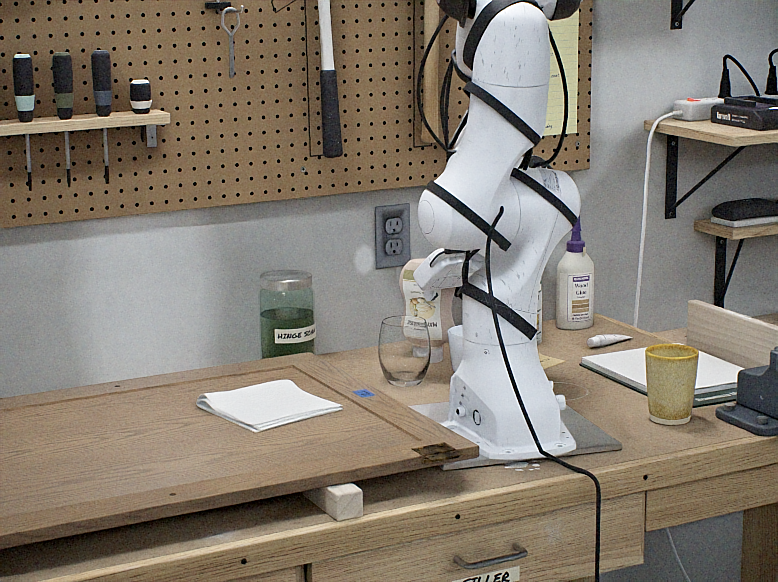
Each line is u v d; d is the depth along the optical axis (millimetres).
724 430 2420
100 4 2521
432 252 2927
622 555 2342
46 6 2482
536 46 2219
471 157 2269
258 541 2017
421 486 2201
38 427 2306
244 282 2762
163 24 2575
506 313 2321
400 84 2798
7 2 2453
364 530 2086
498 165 2257
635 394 2603
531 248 2327
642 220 3070
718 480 2424
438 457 2142
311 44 2703
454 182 2269
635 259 3147
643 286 3170
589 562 2315
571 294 2981
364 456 2153
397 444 2215
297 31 2687
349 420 2321
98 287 2640
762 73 3200
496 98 2236
